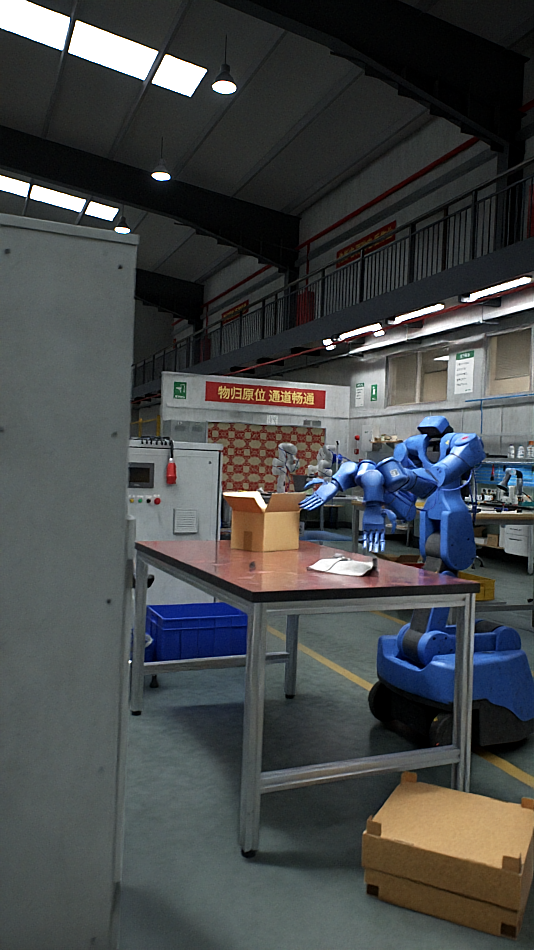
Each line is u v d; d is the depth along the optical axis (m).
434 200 14.123
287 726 3.304
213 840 2.299
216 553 3.056
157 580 4.538
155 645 4.217
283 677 4.055
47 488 1.507
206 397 13.036
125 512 1.568
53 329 1.505
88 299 1.529
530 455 9.262
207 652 4.200
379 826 2.028
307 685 3.925
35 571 1.501
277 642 4.840
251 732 2.199
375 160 16.231
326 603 2.294
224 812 2.481
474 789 2.738
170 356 24.526
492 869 1.890
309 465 9.510
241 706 3.550
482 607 5.299
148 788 2.640
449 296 10.177
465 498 9.912
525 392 9.751
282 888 2.058
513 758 3.049
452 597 2.489
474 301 9.734
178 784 2.680
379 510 2.628
